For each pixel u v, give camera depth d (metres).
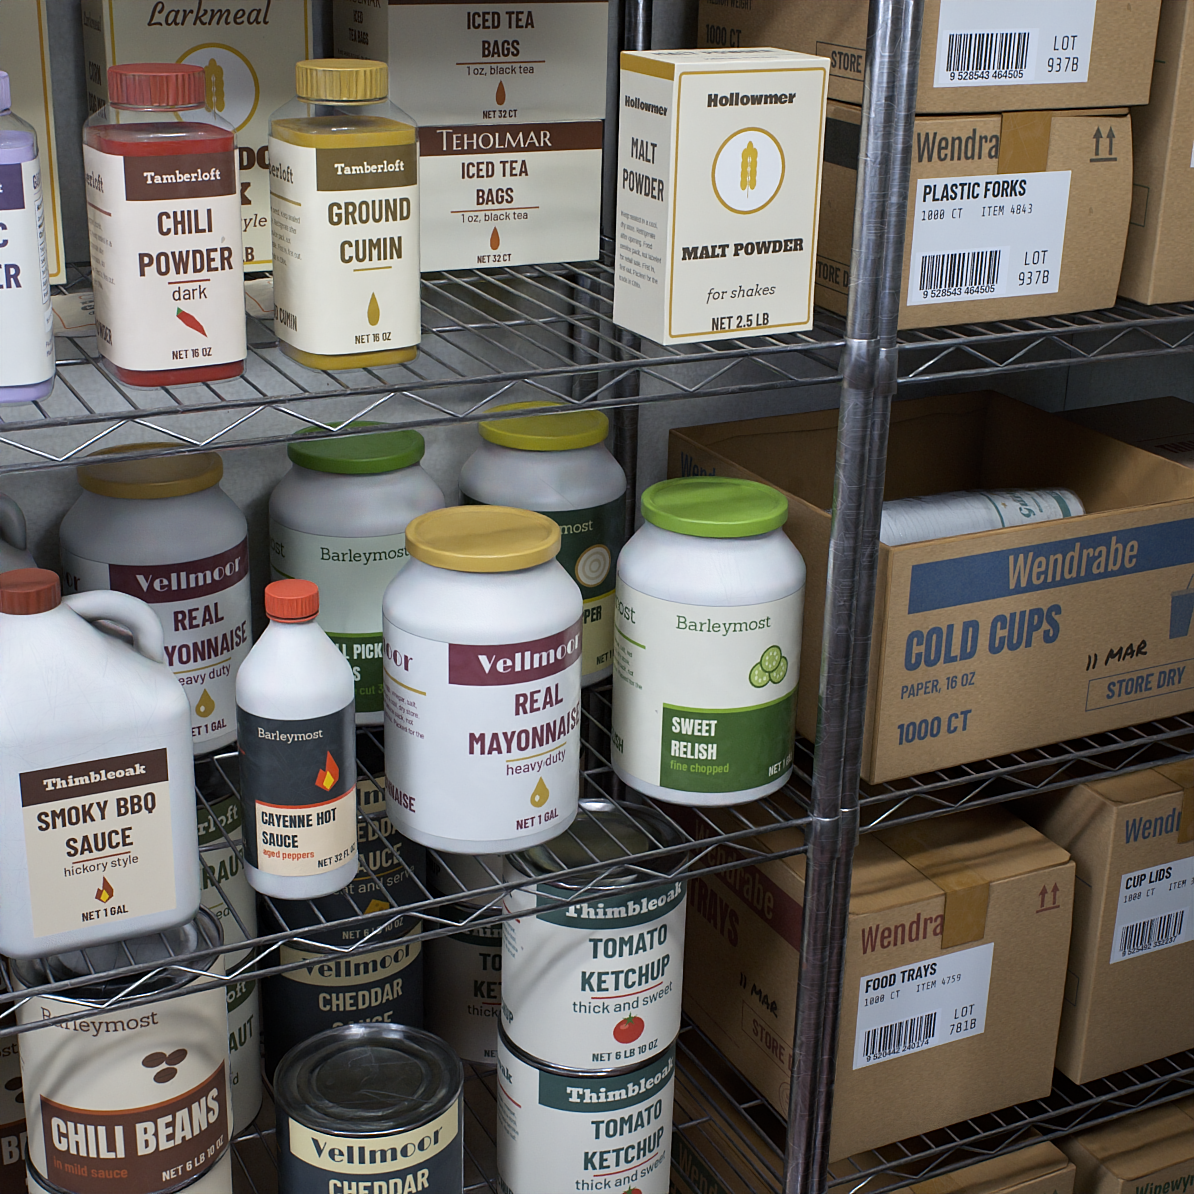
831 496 2.038
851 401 1.455
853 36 1.537
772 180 1.404
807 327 1.461
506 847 1.504
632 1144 1.662
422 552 1.451
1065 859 1.842
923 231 1.528
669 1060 1.672
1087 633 1.746
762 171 1.397
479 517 1.521
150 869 1.365
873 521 1.549
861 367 1.442
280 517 1.676
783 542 1.567
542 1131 1.654
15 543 1.591
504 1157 1.705
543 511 1.729
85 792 1.323
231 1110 1.524
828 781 1.569
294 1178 1.584
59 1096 1.429
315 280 1.280
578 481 1.738
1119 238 1.620
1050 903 1.846
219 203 1.232
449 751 1.473
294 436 1.271
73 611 1.341
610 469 1.770
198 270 1.239
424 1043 1.664
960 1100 1.882
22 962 1.441
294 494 1.673
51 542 1.729
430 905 1.446
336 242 1.271
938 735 1.703
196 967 1.441
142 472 1.605
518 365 1.878
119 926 1.369
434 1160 1.581
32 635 1.309
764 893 1.862
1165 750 1.954
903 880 1.797
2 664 1.295
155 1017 1.410
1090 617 1.741
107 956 1.452
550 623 1.457
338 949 1.424
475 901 1.865
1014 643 1.708
